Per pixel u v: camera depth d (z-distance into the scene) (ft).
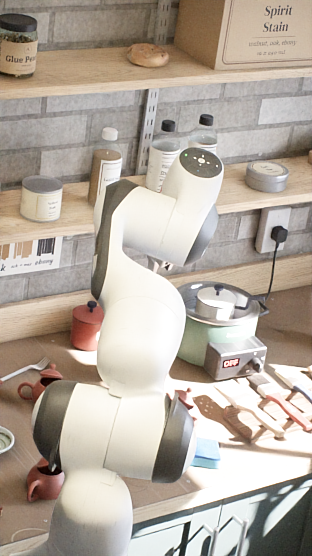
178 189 6.336
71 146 8.813
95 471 5.397
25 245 8.991
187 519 8.233
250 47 8.462
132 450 5.334
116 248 5.933
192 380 9.094
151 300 5.571
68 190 8.778
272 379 9.256
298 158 9.925
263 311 9.456
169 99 9.083
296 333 9.925
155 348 5.395
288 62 8.687
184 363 9.290
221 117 9.423
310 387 9.020
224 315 9.227
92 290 5.863
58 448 5.379
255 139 9.708
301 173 9.650
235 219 9.989
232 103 9.417
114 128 8.940
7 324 9.151
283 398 8.905
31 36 8.236
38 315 9.268
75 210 8.500
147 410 5.379
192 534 8.333
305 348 9.732
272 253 10.394
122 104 8.880
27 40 7.713
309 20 8.608
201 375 9.172
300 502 8.858
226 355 8.989
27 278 9.146
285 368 9.422
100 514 5.325
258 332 9.857
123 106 8.893
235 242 10.107
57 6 8.236
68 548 5.471
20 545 7.313
